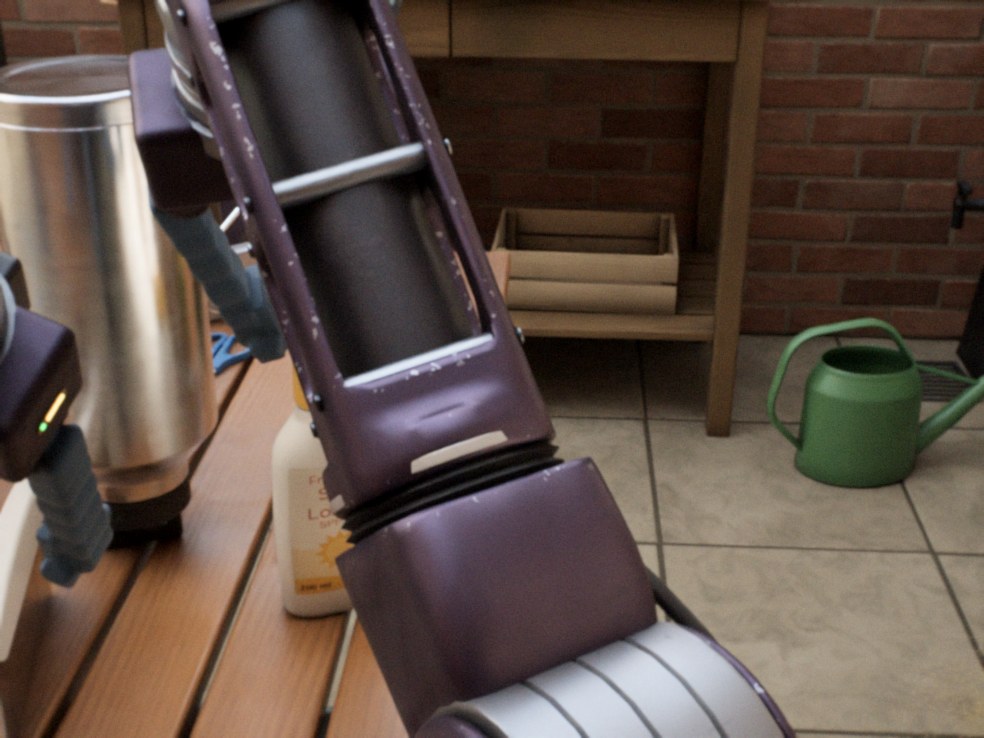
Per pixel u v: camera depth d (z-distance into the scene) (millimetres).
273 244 368
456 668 335
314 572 777
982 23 2700
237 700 725
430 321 376
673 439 2547
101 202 718
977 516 2297
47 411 454
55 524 534
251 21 390
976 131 2794
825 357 2406
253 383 1090
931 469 2448
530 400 367
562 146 2851
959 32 2708
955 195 2854
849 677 1891
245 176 373
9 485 936
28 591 746
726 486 2385
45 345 445
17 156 709
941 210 2870
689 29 2235
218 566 845
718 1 2213
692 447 2518
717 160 2788
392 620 359
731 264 2403
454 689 337
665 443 2532
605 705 326
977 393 2405
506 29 2250
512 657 338
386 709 720
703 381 2784
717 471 2435
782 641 1967
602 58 2263
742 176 2333
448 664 336
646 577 363
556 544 351
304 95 385
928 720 1808
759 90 2267
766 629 1994
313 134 383
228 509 908
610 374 2812
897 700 1846
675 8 2221
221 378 1099
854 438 2338
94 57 784
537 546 349
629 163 2861
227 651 765
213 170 498
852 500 2343
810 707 1831
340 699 727
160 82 491
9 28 2804
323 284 380
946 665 1918
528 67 2786
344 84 389
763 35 2228
